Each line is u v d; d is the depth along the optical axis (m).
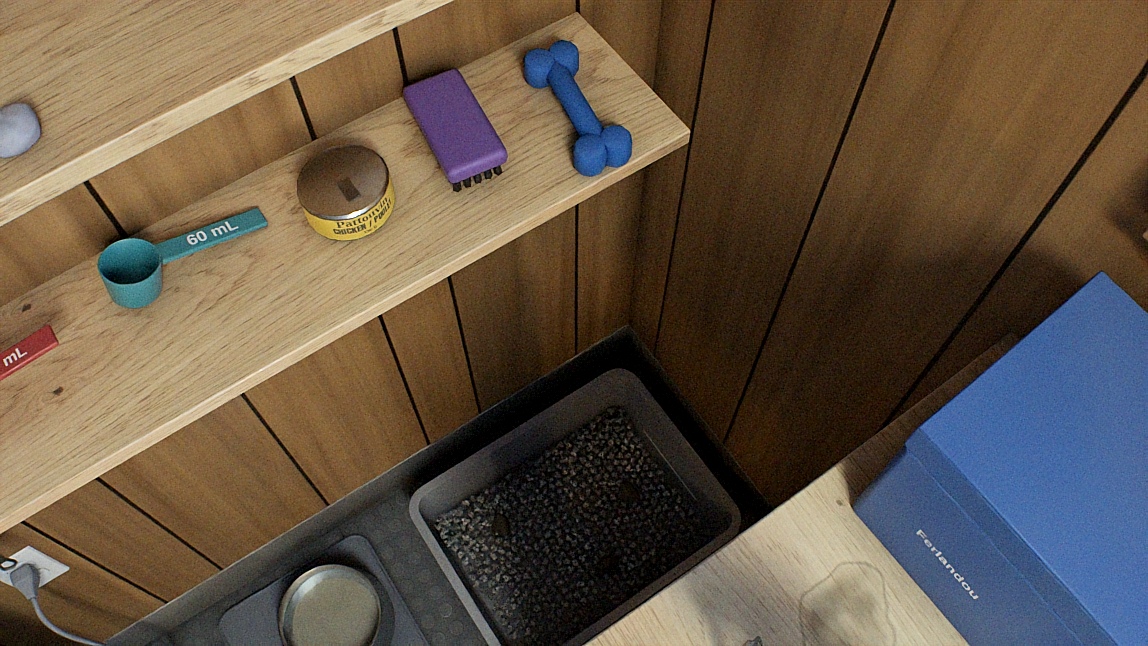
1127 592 0.522
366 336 1.211
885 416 1.075
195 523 1.315
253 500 1.369
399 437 1.506
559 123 0.893
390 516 1.638
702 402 1.587
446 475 1.551
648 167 1.298
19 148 0.489
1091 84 0.603
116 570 1.279
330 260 0.817
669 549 1.605
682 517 1.633
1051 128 0.654
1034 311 0.767
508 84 0.917
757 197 1.081
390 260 0.817
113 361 0.767
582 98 0.874
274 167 0.868
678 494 1.654
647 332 1.650
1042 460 0.564
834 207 0.954
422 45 0.873
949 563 0.633
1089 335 0.607
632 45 1.071
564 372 1.709
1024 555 0.547
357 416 1.365
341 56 0.823
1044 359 0.598
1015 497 0.552
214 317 0.788
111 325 0.784
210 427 1.151
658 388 1.746
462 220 0.837
